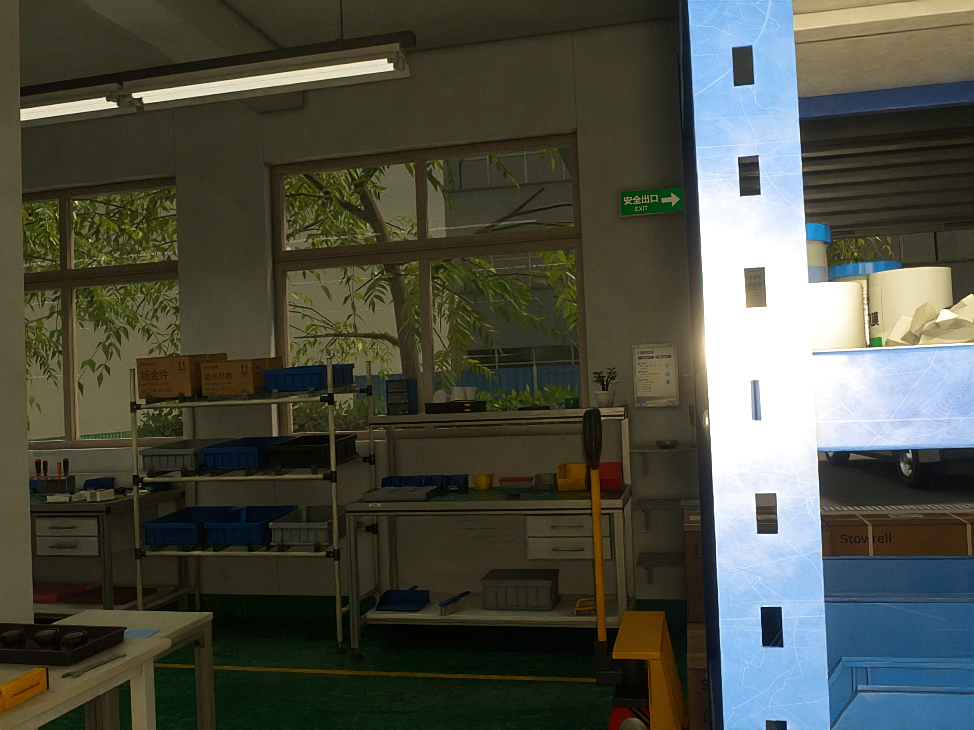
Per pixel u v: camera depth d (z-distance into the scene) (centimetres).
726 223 38.8
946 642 90.0
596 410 321.7
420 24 466.7
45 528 467.6
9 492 265.8
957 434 36.7
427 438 507.6
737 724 38.3
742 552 38.4
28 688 169.1
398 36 339.4
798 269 38.1
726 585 38.5
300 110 518.9
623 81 476.8
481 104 494.3
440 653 436.9
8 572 263.7
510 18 463.9
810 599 37.7
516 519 485.4
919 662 72.0
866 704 65.7
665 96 471.6
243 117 527.1
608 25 478.1
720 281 38.8
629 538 463.7
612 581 473.0
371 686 391.0
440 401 480.8
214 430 527.4
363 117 509.9
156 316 1731.3
